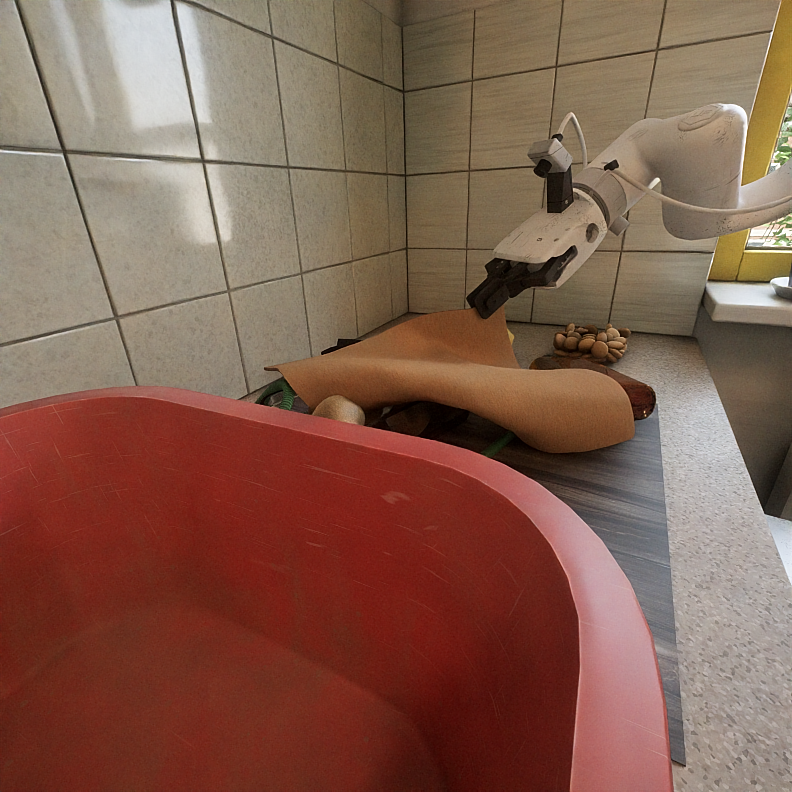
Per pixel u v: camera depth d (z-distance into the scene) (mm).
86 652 264
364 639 228
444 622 193
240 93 528
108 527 274
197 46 470
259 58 544
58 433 255
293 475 220
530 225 519
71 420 256
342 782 200
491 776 155
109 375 444
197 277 517
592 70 714
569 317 881
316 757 209
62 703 237
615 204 491
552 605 129
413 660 212
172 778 204
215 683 244
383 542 205
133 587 286
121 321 446
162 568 286
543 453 454
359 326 862
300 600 243
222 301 555
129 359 463
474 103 812
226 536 258
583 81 725
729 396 809
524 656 143
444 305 1000
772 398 779
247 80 534
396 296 982
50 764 211
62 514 261
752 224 480
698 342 799
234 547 257
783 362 751
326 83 660
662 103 689
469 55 786
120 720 228
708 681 239
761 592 290
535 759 114
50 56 359
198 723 225
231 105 519
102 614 281
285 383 428
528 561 146
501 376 416
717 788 196
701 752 209
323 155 681
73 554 267
